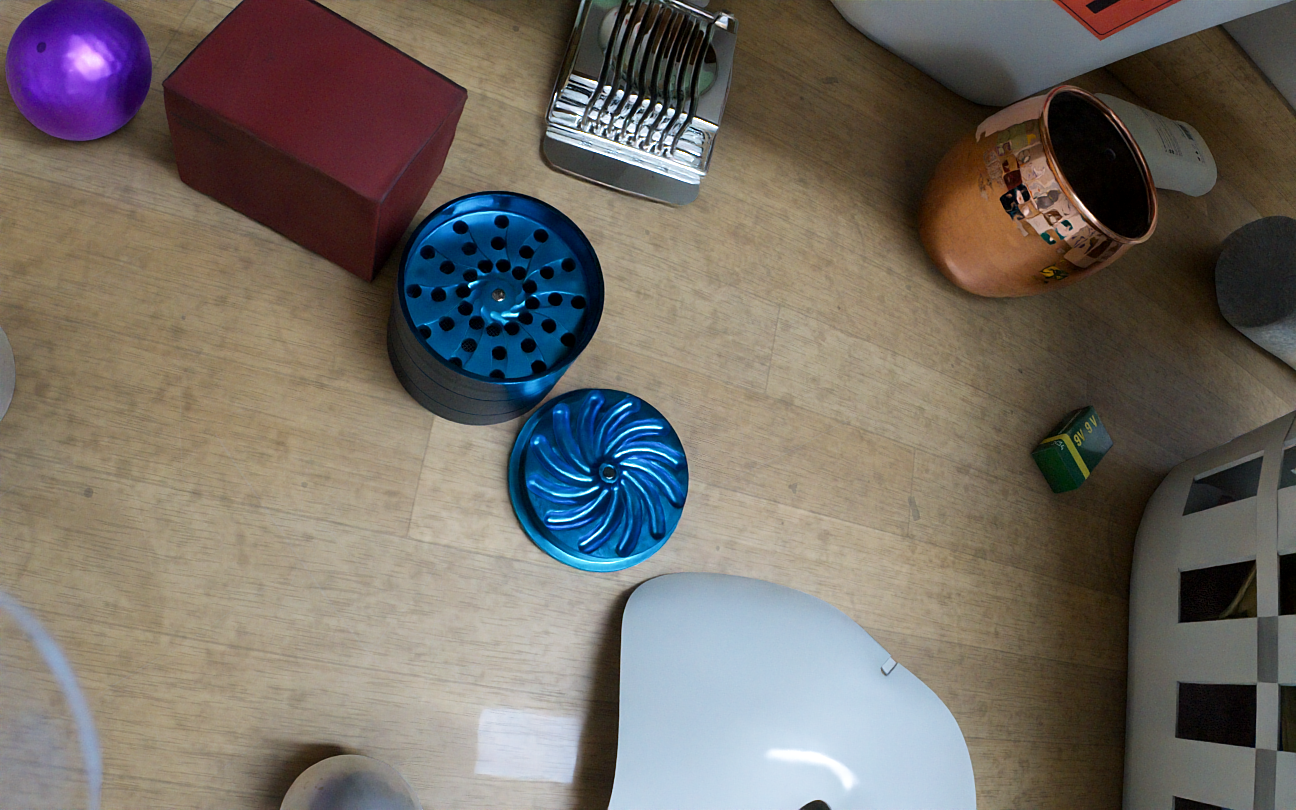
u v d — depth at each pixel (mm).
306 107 154
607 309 265
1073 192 300
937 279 377
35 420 138
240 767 173
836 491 325
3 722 127
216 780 167
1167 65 507
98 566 150
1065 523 420
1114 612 440
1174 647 407
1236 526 387
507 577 235
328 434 199
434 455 221
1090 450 412
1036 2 319
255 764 176
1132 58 505
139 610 157
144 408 160
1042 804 387
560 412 242
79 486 147
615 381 266
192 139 146
